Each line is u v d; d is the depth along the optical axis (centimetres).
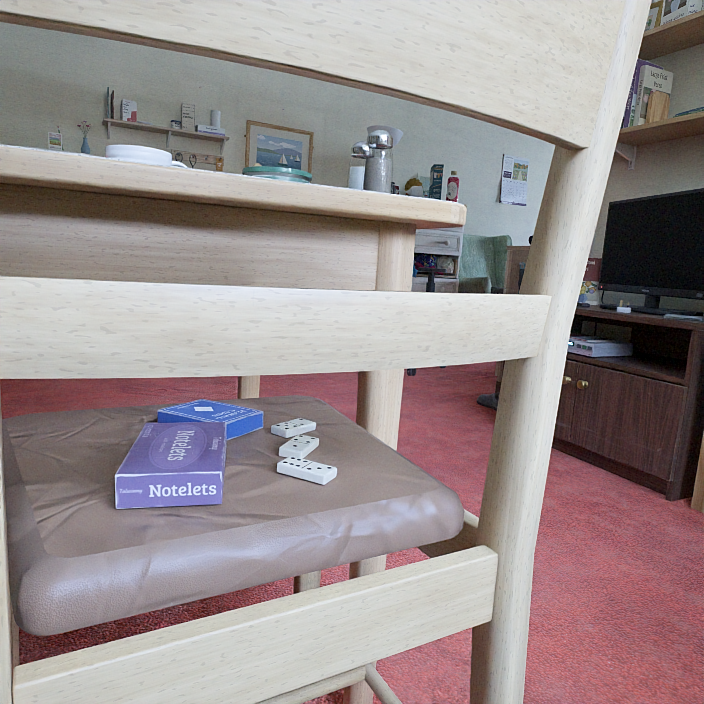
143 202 56.3
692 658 100.0
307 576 82.7
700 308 203.3
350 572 79.0
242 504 42.5
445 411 262.2
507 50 29.7
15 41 375.4
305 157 476.5
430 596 42.2
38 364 25.0
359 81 26.6
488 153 559.8
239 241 61.3
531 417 42.0
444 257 506.7
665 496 174.7
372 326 30.9
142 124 402.5
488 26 28.5
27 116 385.4
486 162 560.5
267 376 315.6
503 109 30.8
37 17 21.4
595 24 33.3
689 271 178.1
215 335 27.2
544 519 153.1
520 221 592.5
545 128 33.4
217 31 23.0
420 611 42.0
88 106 400.4
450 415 255.6
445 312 33.4
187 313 26.3
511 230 589.2
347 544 41.7
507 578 44.7
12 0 20.7
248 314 27.5
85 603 33.0
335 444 57.9
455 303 33.7
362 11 25.1
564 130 34.6
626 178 229.3
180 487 40.9
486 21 28.3
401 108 509.2
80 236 54.3
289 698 62.6
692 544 143.7
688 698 90.3
